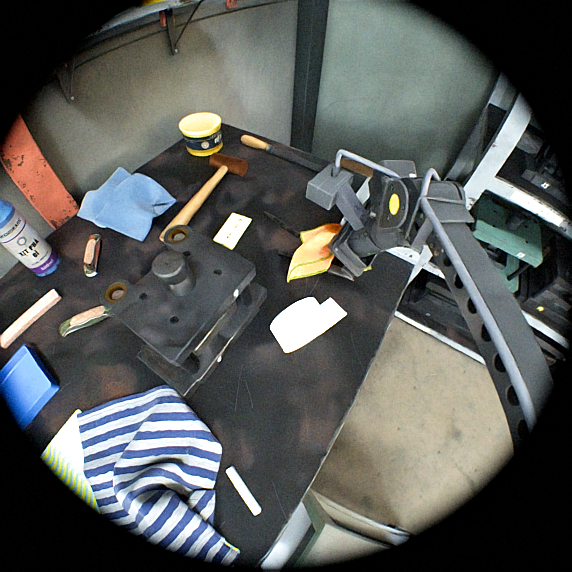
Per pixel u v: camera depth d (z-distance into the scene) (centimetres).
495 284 21.1
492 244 79.1
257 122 123.1
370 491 95.5
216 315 32.1
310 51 109.0
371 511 91.2
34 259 46.7
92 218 58.7
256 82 107.7
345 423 110.4
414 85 108.0
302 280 51.3
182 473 32.3
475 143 104.5
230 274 34.3
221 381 40.9
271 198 64.0
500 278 21.5
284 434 36.9
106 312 45.4
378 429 108.8
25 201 56.4
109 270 52.0
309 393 40.1
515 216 76.2
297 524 74.0
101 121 63.8
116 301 32.0
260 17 88.7
